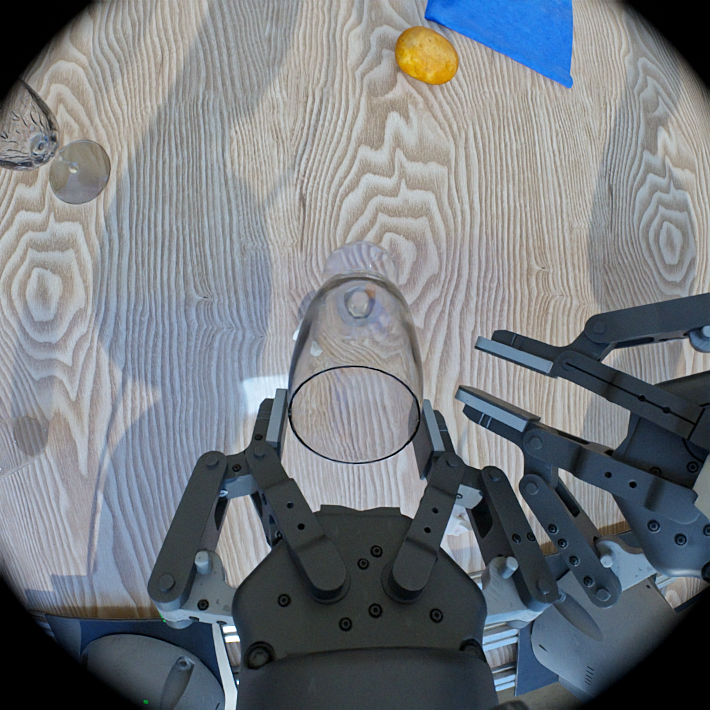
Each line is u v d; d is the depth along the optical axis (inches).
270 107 19.53
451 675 3.06
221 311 19.67
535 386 22.08
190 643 18.71
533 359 6.31
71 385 18.80
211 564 4.61
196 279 19.44
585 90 21.82
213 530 5.24
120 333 19.05
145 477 19.49
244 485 5.94
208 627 18.81
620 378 5.21
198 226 19.34
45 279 18.40
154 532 19.65
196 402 19.70
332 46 19.78
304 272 20.13
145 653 17.32
